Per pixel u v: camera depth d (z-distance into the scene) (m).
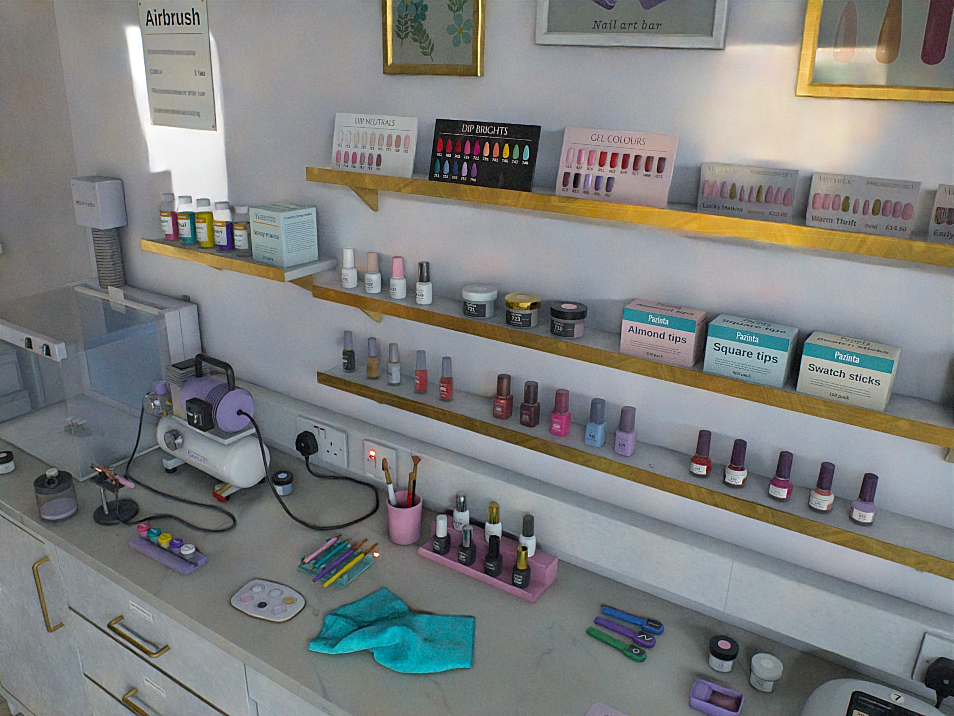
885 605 1.144
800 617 1.209
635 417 1.330
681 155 1.158
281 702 1.289
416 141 1.419
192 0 1.634
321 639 1.269
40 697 1.970
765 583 1.227
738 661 1.254
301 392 1.803
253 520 1.617
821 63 1.012
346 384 1.551
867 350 1.028
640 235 1.231
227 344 1.908
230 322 1.877
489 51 1.285
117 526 1.583
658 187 1.114
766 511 1.129
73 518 1.606
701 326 1.168
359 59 1.438
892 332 1.064
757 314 1.163
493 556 1.427
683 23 1.095
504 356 1.448
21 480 1.745
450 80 1.342
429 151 1.410
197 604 1.362
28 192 2.282
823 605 1.182
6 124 2.245
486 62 1.294
